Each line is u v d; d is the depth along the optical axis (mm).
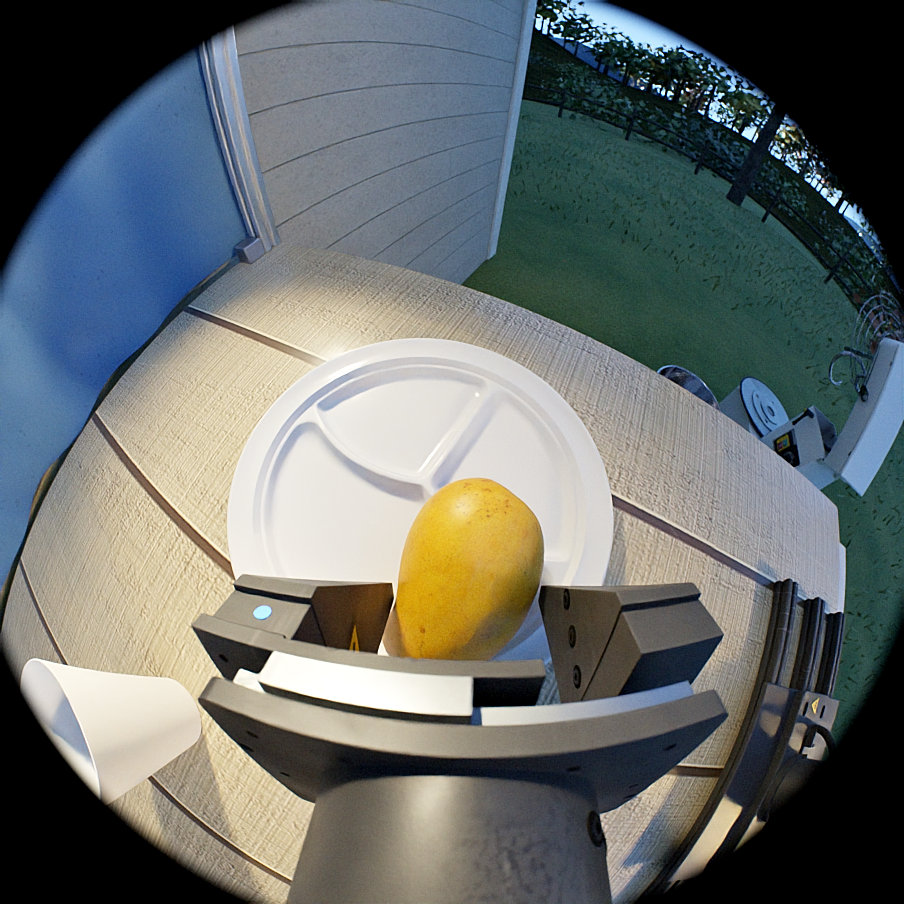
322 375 237
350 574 191
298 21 155
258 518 192
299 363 270
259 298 311
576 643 95
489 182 1080
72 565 169
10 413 131
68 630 142
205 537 200
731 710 153
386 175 612
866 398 358
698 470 245
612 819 122
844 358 1859
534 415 238
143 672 147
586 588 101
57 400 187
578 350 293
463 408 246
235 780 125
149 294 263
